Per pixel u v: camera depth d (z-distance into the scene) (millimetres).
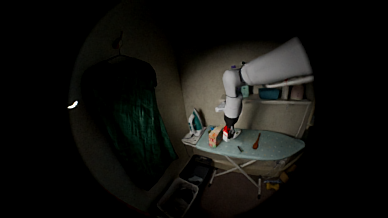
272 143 479
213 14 567
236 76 250
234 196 657
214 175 989
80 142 224
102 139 338
